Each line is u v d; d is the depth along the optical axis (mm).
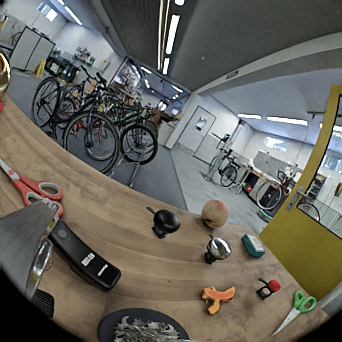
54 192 145
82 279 62
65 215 129
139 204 281
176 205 1776
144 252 165
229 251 194
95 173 276
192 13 1442
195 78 4040
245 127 6711
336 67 637
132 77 7714
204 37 1904
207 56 2463
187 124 6018
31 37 1272
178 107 16259
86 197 195
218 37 1734
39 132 217
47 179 151
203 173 4390
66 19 3300
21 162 117
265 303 97
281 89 2483
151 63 4052
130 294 80
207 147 6440
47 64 3461
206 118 6159
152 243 193
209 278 158
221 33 1609
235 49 1801
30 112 1113
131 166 2086
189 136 6145
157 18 1578
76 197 177
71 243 79
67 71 3986
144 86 14043
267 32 1127
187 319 65
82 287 53
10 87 868
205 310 86
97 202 204
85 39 4128
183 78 4657
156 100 15528
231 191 4104
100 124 1546
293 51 1018
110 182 286
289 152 4365
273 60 1322
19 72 1426
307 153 3612
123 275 105
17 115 168
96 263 78
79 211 157
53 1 1572
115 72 4893
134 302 71
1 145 83
